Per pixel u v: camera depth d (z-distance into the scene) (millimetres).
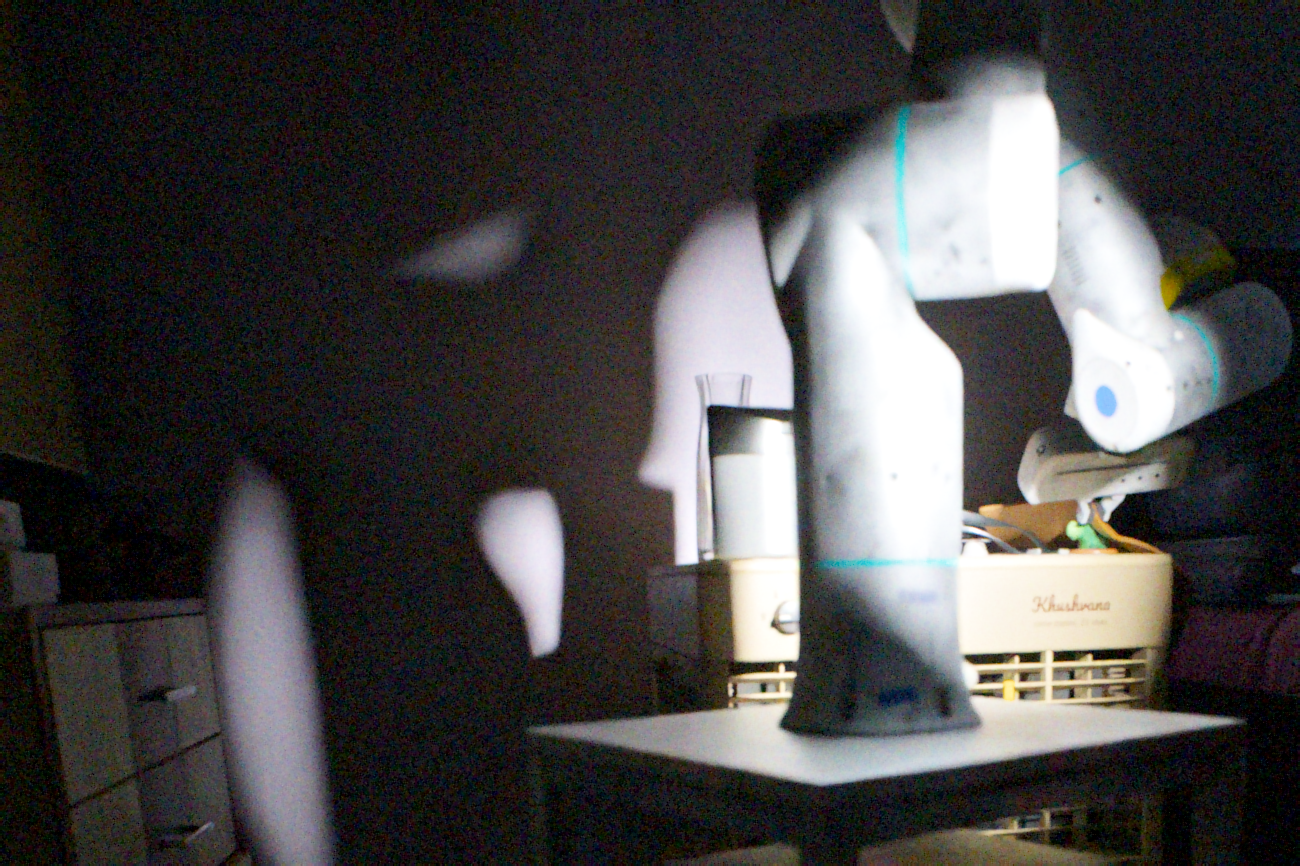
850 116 852
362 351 1734
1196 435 1430
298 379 1720
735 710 1104
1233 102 1989
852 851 727
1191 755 924
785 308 897
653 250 1807
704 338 1850
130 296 1648
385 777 1856
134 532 1573
